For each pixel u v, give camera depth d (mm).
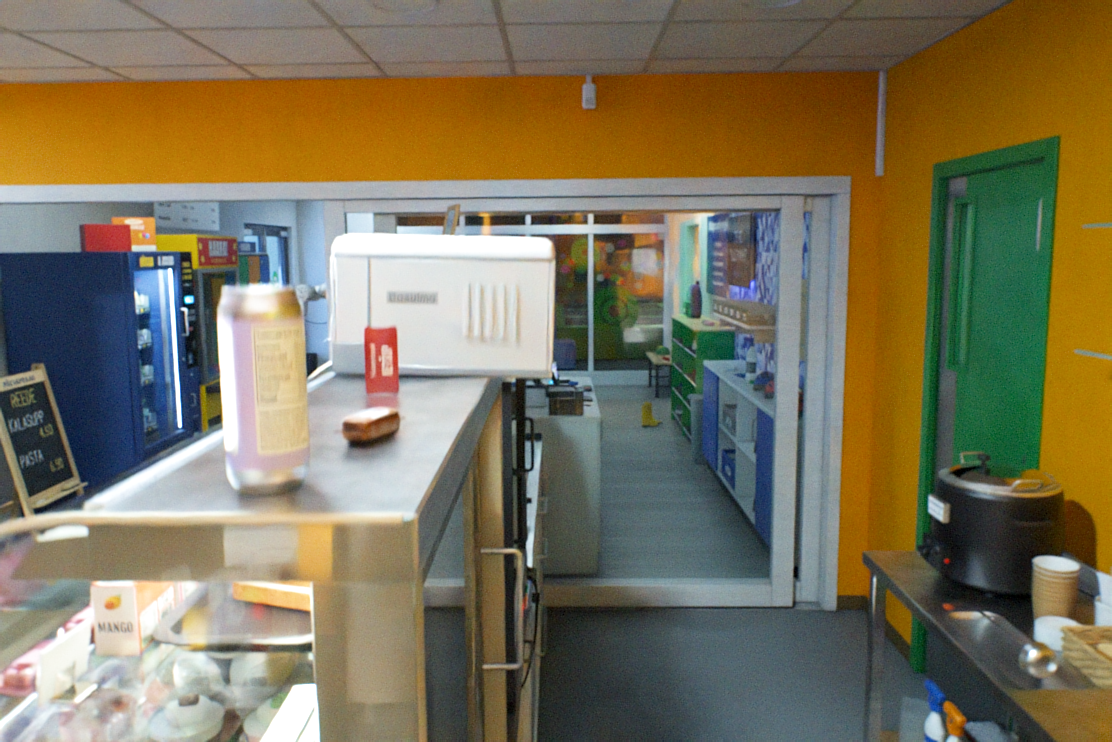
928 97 3477
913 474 3650
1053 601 2123
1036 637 2073
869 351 4087
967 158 3125
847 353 4091
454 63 3706
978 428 3106
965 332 3428
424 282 1135
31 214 5538
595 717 3293
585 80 3959
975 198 3108
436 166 4021
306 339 11345
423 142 4009
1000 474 2329
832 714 3299
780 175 3994
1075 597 2121
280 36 3215
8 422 4604
